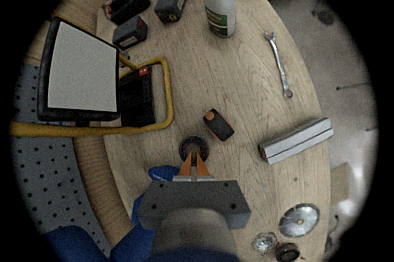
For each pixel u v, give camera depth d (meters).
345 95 0.690
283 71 0.203
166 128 0.301
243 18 0.221
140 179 0.342
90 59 0.135
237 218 0.096
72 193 0.233
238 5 0.220
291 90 0.206
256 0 0.204
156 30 0.297
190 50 0.269
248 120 0.240
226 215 0.096
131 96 0.311
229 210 0.101
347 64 0.644
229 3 0.148
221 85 0.253
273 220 0.228
